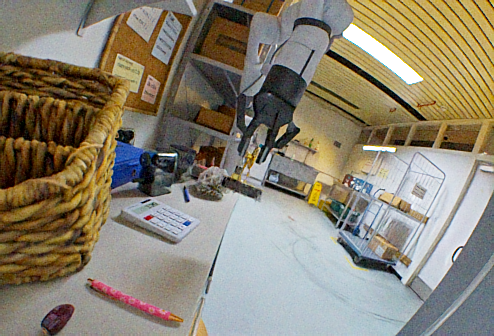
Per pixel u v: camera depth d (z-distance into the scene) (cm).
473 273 54.2
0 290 7.0
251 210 269.5
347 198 458.0
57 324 9.3
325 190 543.5
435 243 214.0
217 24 78.9
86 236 16.7
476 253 55.5
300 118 458.4
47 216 11.2
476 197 176.3
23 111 10.5
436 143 244.4
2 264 7.4
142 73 56.7
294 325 108.4
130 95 56.4
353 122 482.9
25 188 8.6
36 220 10.3
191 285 24.6
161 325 17.2
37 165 11.1
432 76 164.7
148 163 38.2
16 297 8.2
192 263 28.8
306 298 137.8
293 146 481.5
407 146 305.3
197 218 43.2
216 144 246.1
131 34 40.5
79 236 15.7
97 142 15.8
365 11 123.8
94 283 15.8
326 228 339.1
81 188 14.4
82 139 17.9
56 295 12.1
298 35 24.2
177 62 78.3
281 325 104.7
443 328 57.0
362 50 185.0
